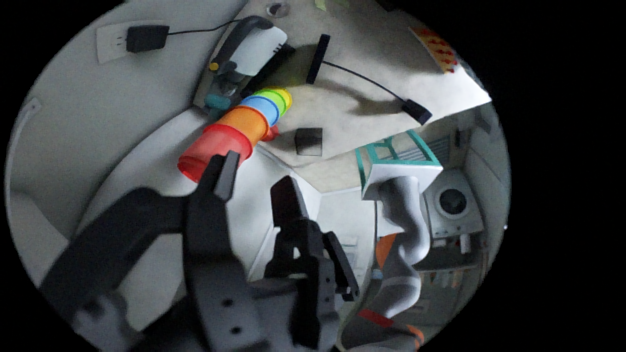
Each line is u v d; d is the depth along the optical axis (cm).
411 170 30.3
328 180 183.8
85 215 14.3
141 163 27.8
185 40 9.2
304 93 25.1
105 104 9.2
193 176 15.8
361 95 18.7
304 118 32.7
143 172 27.8
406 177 33.5
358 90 17.9
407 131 38.8
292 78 22.1
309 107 28.6
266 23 5.7
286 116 34.3
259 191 151.0
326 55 13.2
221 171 5.3
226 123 14.0
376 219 131.9
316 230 5.4
